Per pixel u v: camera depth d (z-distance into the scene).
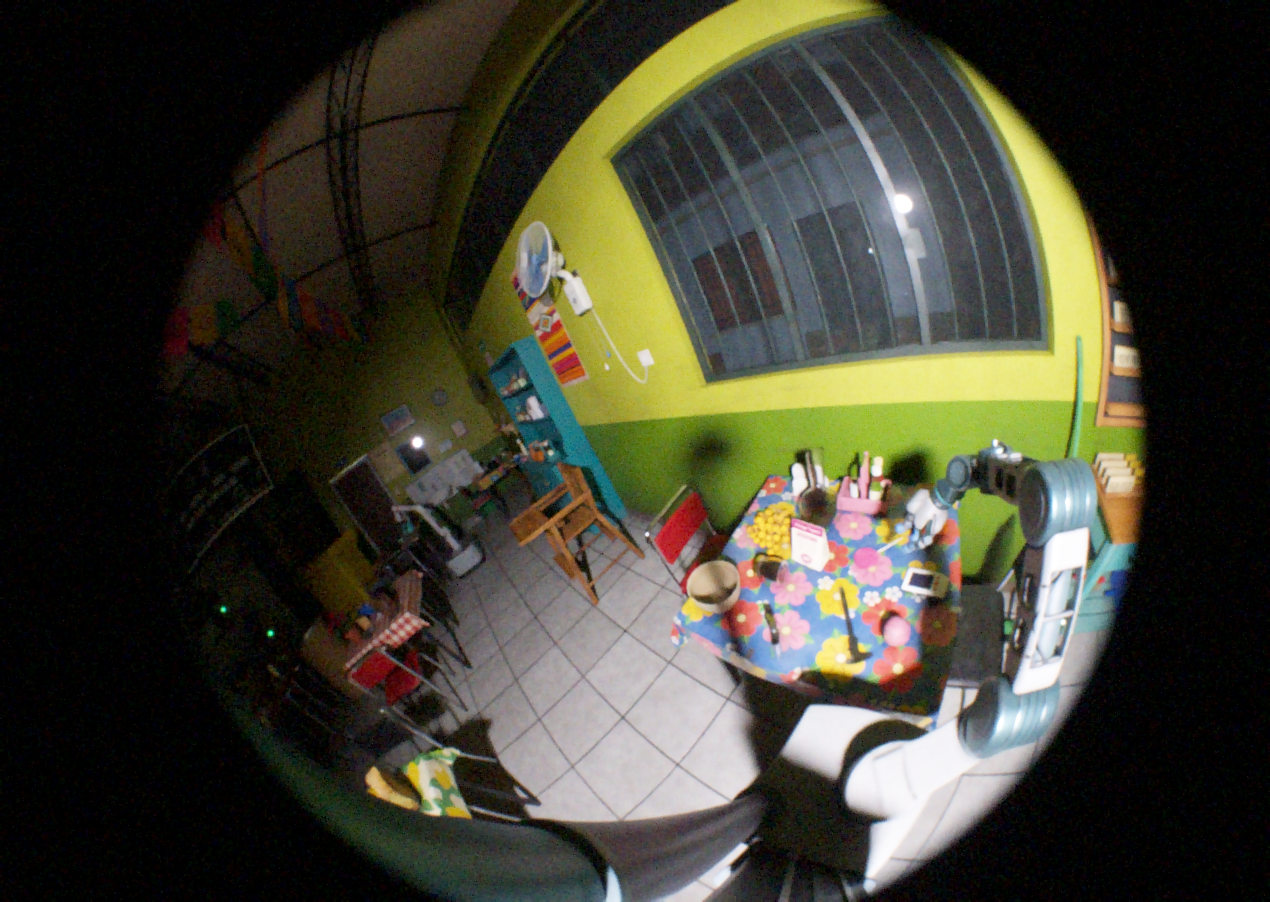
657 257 1.162
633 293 1.307
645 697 1.172
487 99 0.893
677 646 0.875
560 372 2.197
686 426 1.597
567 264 1.469
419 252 2.861
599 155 0.917
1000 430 0.516
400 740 0.570
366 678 0.880
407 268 3.012
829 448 1.074
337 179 0.826
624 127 0.766
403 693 1.023
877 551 0.673
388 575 2.018
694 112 0.632
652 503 2.392
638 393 1.716
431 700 1.364
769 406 1.175
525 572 2.605
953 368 0.584
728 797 0.588
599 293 1.450
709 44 0.345
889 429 0.850
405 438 3.803
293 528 4.279
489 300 2.380
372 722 1.079
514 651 1.717
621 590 1.958
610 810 0.630
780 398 1.118
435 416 4.147
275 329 1.557
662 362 1.448
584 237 1.276
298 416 2.460
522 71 0.672
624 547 2.398
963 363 0.550
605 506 2.675
